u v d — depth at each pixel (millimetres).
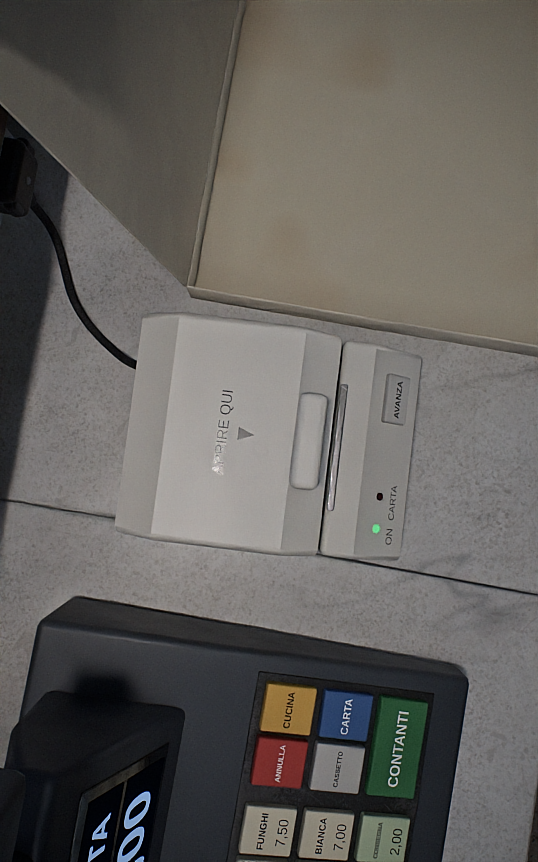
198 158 524
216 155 580
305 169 584
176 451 432
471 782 558
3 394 575
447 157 584
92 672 479
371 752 503
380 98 587
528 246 580
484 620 565
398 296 578
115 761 408
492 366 577
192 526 429
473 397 575
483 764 559
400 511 480
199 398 434
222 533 429
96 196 374
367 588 566
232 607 565
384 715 502
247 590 566
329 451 477
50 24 307
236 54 589
